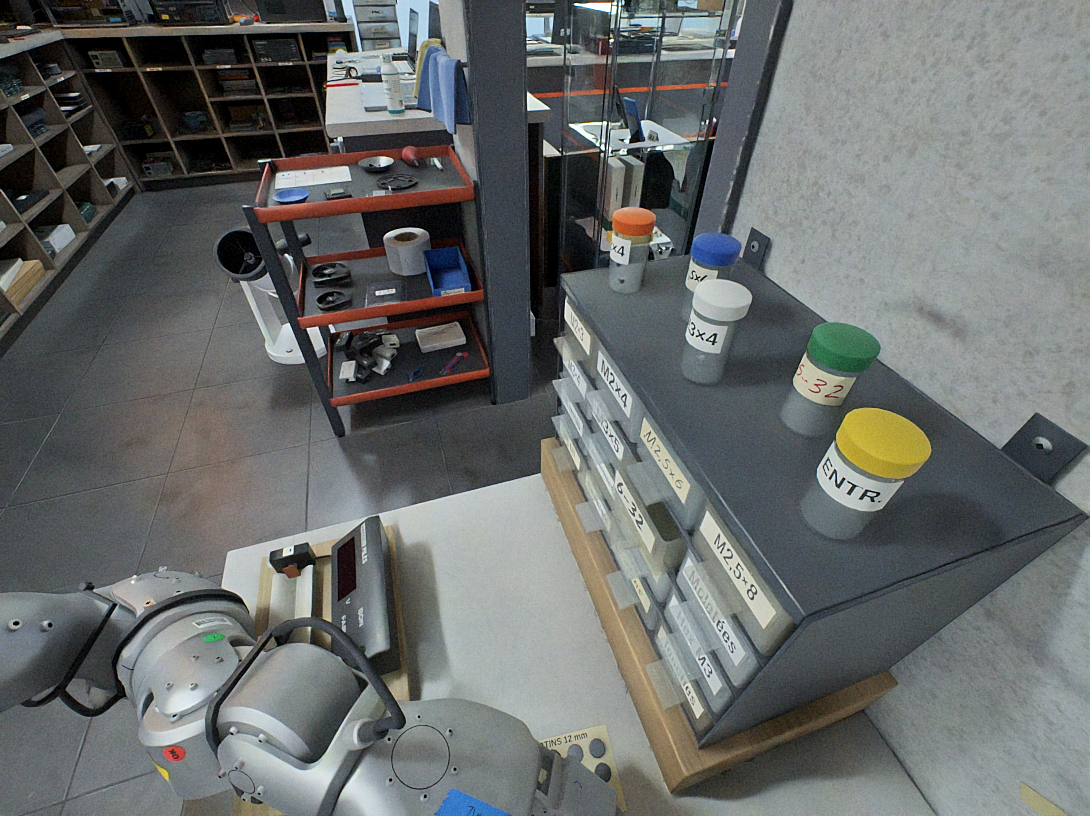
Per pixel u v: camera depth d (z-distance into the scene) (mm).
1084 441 213
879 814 322
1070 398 214
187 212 3277
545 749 266
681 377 280
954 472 230
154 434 1768
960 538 204
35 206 2480
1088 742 234
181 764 226
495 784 228
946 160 242
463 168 1442
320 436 1767
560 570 448
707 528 236
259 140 3933
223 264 1693
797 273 347
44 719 1110
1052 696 245
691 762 297
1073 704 237
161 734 225
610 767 339
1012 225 222
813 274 334
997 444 246
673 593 328
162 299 2455
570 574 445
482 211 1390
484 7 1091
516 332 1698
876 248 286
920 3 239
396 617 403
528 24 4160
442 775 223
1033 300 220
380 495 1577
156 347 2157
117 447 1721
